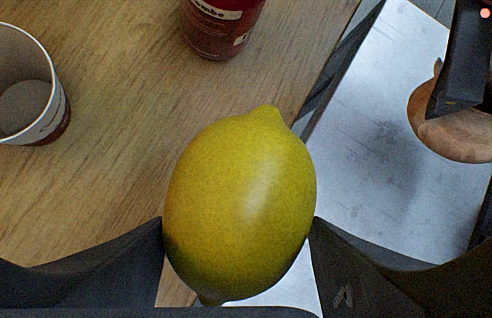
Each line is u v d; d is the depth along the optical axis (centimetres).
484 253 5.3
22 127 34.1
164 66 37.6
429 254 38.7
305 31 40.8
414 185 39.1
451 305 6.1
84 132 35.6
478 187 40.5
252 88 39.1
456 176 40.2
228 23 30.1
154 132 36.8
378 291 8.8
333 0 41.8
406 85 40.1
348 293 10.5
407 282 7.6
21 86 34.4
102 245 10.7
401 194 38.8
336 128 38.1
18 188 34.1
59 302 7.0
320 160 37.5
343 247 11.2
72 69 35.9
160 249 14.5
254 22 32.5
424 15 41.3
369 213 37.9
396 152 39.1
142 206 35.9
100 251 10.1
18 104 34.2
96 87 36.2
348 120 38.5
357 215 37.7
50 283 6.8
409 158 39.3
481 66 21.8
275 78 39.6
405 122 39.6
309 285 36.1
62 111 31.2
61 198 34.7
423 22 41.2
